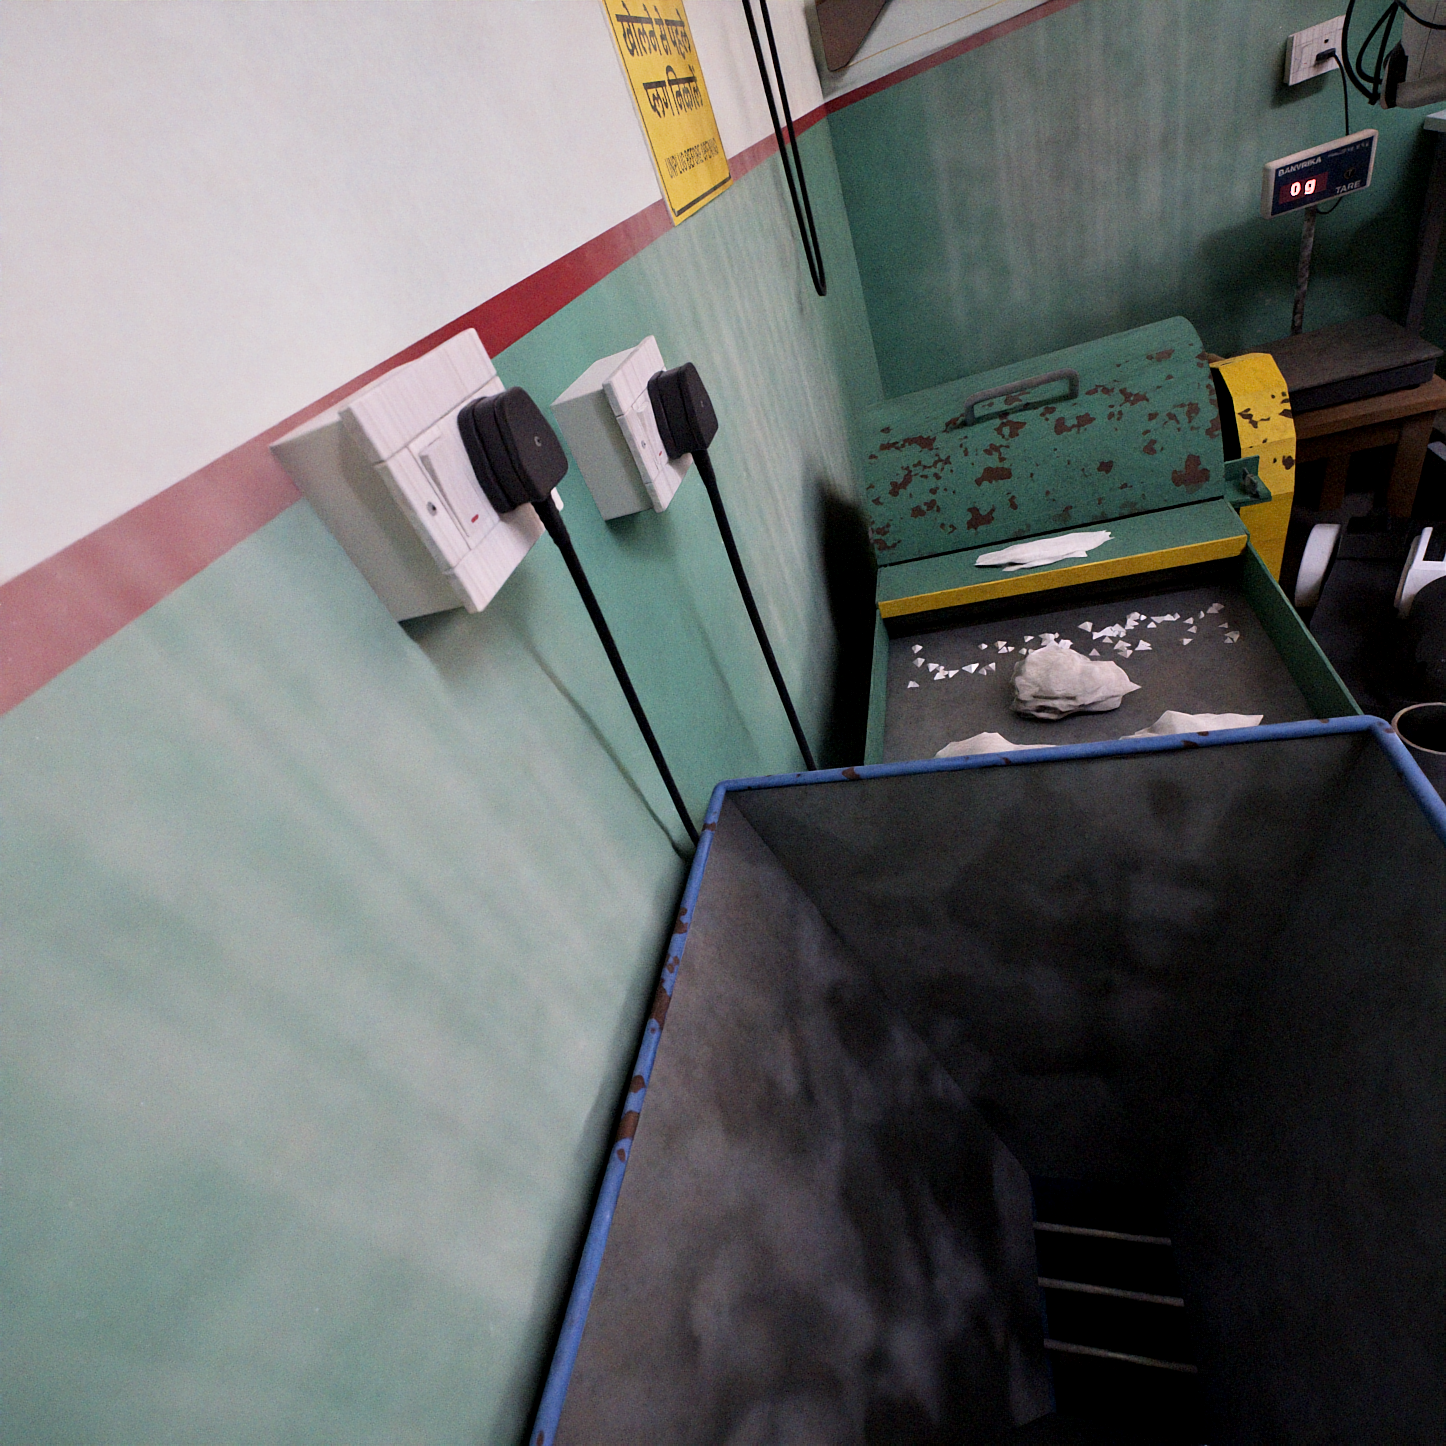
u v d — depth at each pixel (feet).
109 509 0.724
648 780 1.699
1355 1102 1.250
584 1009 1.354
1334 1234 1.248
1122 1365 2.506
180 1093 0.717
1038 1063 1.787
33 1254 0.602
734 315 2.822
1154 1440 1.466
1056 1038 1.751
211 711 0.791
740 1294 1.250
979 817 1.646
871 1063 1.719
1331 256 5.956
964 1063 1.856
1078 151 5.845
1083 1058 1.744
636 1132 1.268
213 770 0.785
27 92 0.703
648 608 1.811
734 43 3.375
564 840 1.362
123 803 0.703
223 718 0.802
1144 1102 1.727
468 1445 0.986
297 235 0.975
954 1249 1.609
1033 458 2.952
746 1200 1.341
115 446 0.737
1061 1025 1.736
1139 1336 2.085
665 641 1.878
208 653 0.796
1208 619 2.627
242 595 0.840
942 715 2.732
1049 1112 1.819
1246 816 1.465
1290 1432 1.271
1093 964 1.664
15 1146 0.600
